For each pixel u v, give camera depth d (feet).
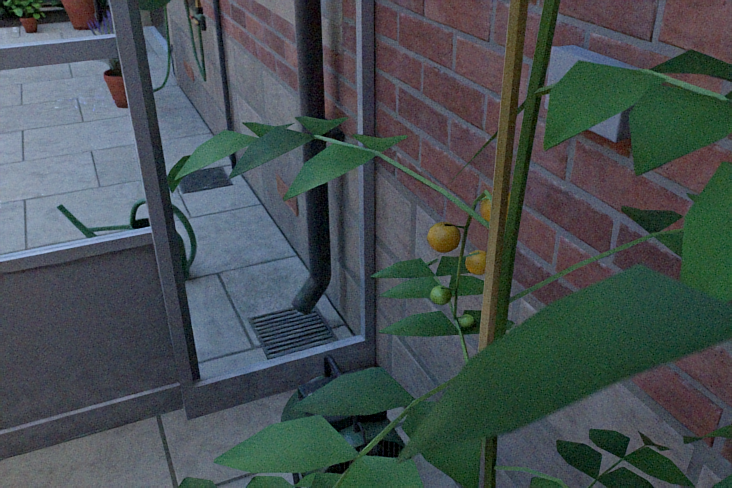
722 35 2.369
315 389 4.722
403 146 4.918
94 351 5.437
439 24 4.113
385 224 5.535
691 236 0.649
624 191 2.967
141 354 5.622
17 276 4.917
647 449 2.317
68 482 5.320
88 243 4.983
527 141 1.288
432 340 5.152
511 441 4.371
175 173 1.795
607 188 3.061
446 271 2.212
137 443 5.665
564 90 0.909
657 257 2.873
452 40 4.013
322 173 1.418
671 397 2.960
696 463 2.926
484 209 1.605
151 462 5.488
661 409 3.050
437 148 4.448
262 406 6.022
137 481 5.324
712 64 0.971
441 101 4.264
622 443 2.349
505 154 1.230
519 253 3.818
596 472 2.197
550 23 1.187
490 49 3.680
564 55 2.962
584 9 2.955
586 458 2.249
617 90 0.893
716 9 2.370
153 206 4.881
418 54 4.431
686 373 2.860
